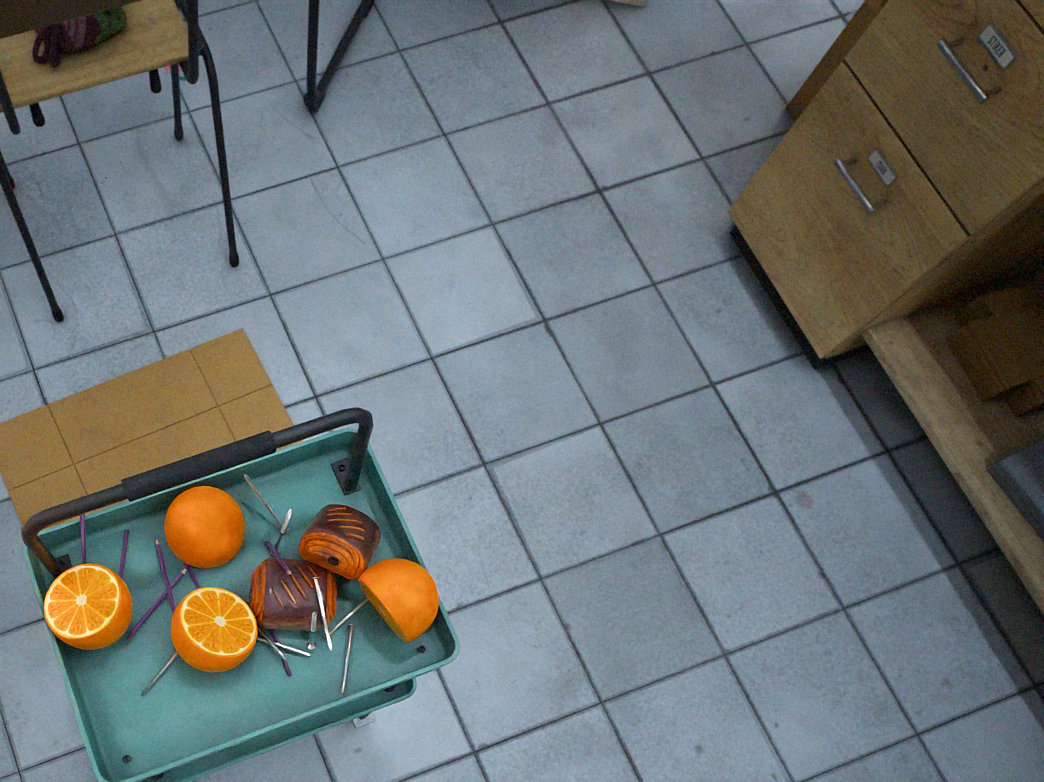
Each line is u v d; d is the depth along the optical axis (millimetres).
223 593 777
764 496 1536
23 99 1203
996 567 1507
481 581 1484
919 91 1199
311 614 784
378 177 1710
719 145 1745
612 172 1722
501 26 1820
